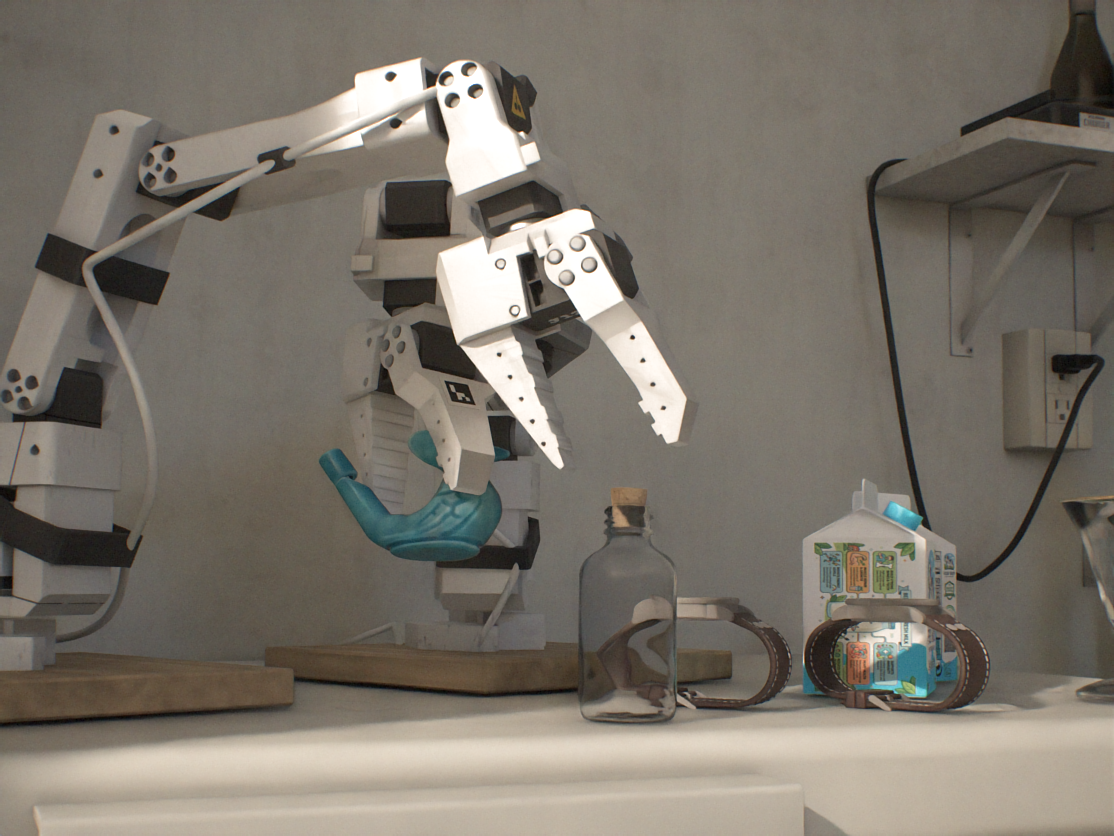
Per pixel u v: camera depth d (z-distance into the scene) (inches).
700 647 51.27
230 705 25.73
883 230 54.99
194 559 45.44
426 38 49.14
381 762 21.30
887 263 54.96
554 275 22.72
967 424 55.76
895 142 55.42
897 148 55.44
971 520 55.55
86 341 26.07
